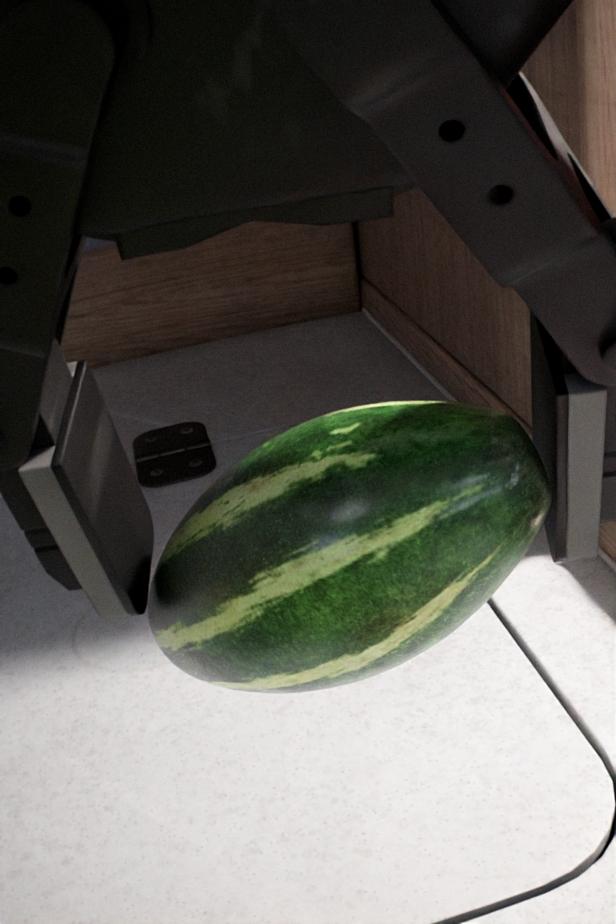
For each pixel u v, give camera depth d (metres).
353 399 0.467
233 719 0.272
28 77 0.073
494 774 0.250
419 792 0.246
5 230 0.087
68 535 0.130
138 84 0.084
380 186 0.098
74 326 0.520
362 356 0.517
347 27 0.075
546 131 0.106
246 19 0.081
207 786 0.249
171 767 0.255
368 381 0.486
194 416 0.462
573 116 0.282
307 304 0.573
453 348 0.447
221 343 0.553
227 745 0.263
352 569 0.128
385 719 0.271
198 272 0.537
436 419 0.130
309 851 0.229
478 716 0.270
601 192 0.282
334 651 0.135
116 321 0.530
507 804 0.241
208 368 0.518
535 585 0.325
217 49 0.083
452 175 0.091
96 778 0.251
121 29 0.075
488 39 0.086
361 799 0.244
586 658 0.290
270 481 0.133
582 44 0.260
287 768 0.255
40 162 0.082
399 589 0.129
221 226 0.099
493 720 0.269
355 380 0.488
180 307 0.542
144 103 0.085
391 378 0.487
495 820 0.236
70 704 0.279
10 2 0.074
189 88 0.085
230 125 0.089
